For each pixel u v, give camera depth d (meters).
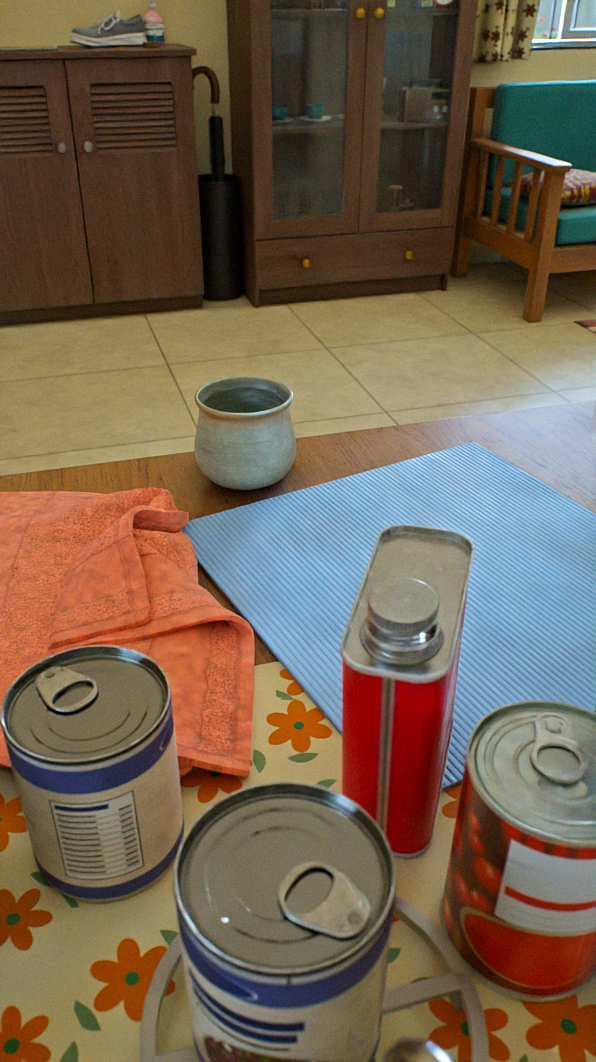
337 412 2.687
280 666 0.551
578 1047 0.351
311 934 0.275
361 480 0.752
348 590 0.614
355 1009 0.285
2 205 3.121
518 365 3.015
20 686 0.397
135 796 0.376
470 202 3.759
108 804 0.371
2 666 0.547
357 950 0.265
